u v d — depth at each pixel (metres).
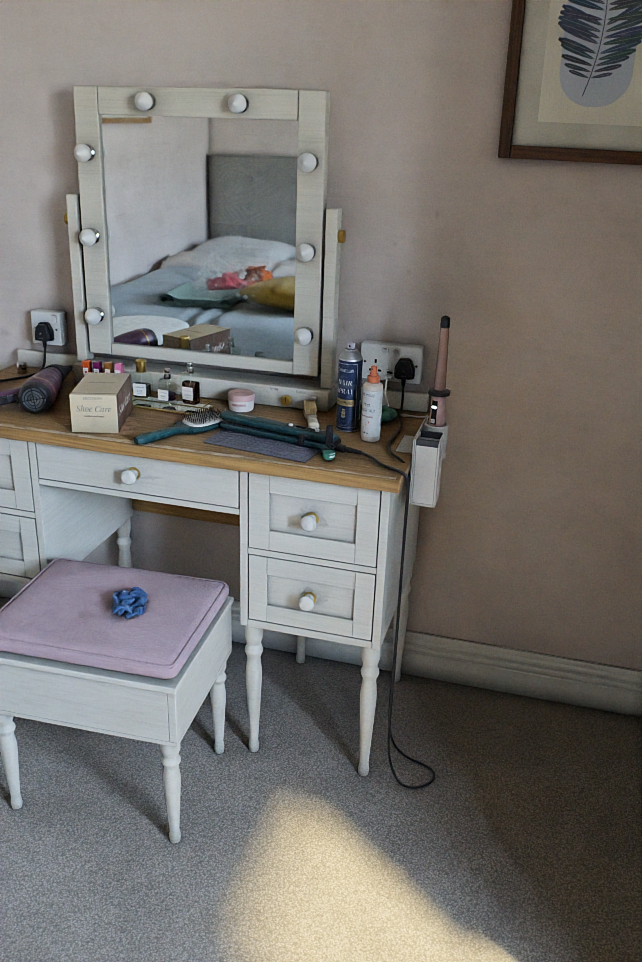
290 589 1.875
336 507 1.772
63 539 2.083
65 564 1.958
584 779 2.026
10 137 2.153
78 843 1.802
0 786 1.945
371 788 1.981
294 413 2.046
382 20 1.828
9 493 1.980
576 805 1.947
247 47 1.922
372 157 1.937
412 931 1.631
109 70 2.024
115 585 1.875
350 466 1.752
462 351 2.041
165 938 1.599
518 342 1.998
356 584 1.816
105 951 1.569
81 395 1.851
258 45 1.914
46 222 2.211
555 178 1.850
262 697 2.278
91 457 1.882
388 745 1.956
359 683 2.348
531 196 1.876
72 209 2.070
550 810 1.931
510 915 1.669
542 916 1.669
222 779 1.993
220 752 2.070
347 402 1.910
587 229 1.869
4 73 2.096
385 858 1.793
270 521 1.827
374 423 1.865
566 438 2.049
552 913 1.676
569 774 2.041
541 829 1.878
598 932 1.637
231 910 1.662
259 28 1.901
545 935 1.629
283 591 1.882
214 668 1.875
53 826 1.842
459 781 2.010
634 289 1.887
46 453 1.910
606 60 1.732
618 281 1.890
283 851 1.802
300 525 1.811
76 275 2.131
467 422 2.101
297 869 1.760
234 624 2.491
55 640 1.678
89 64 2.032
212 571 2.464
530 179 1.864
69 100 2.077
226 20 1.913
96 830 1.837
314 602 1.859
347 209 1.994
